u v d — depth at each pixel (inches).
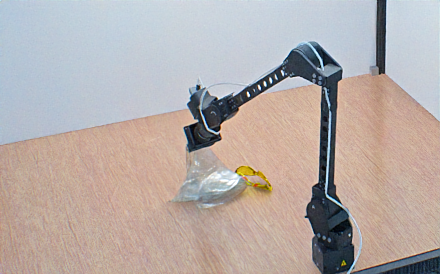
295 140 144.30
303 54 109.84
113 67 145.85
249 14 152.37
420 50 152.28
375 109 153.20
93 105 146.36
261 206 128.71
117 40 144.85
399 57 159.12
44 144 142.58
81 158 139.16
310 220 115.86
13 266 116.81
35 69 141.10
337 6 158.35
